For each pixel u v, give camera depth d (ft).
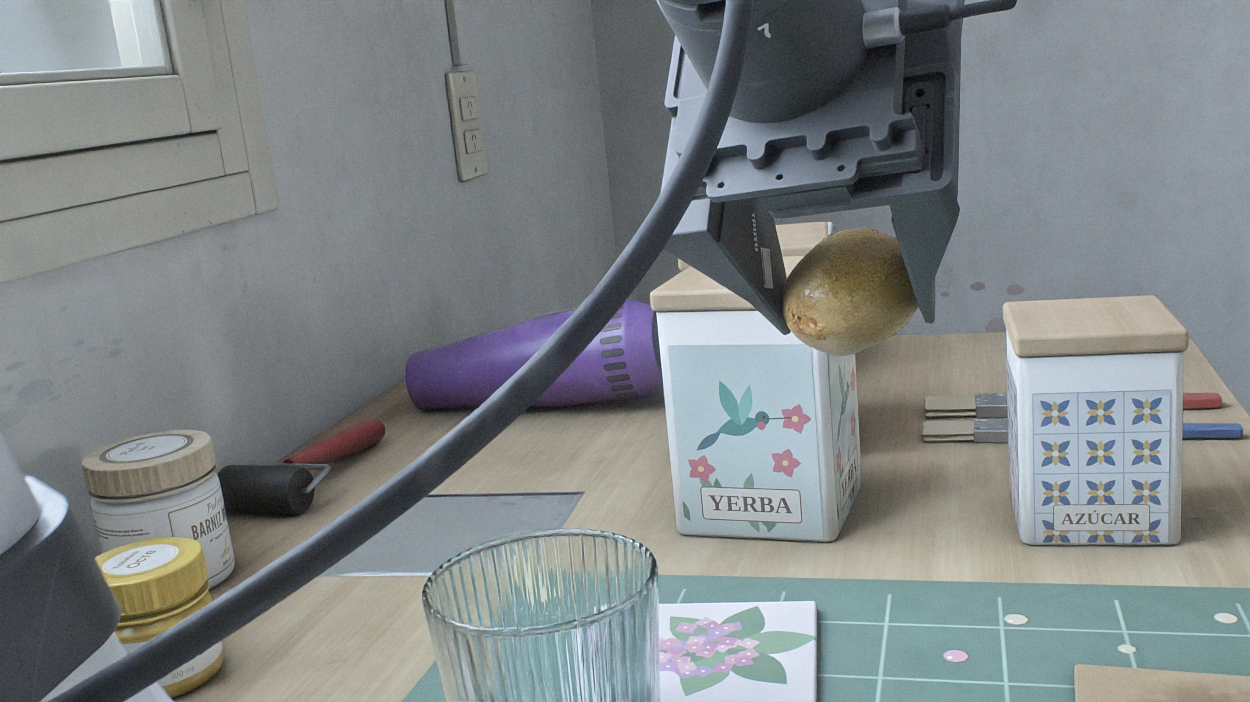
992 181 5.638
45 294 2.344
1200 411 2.685
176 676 1.846
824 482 2.154
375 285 3.661
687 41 1.193
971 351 3.368
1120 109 5.413
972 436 2.642
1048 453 2.033
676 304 2.157
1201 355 3.107
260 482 2.590
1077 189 5.549
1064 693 1.608
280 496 2.568
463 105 4.269
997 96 5.536
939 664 1.713
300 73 3.279
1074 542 2.063
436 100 4.130
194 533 2.211
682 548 2.230
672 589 2.041
